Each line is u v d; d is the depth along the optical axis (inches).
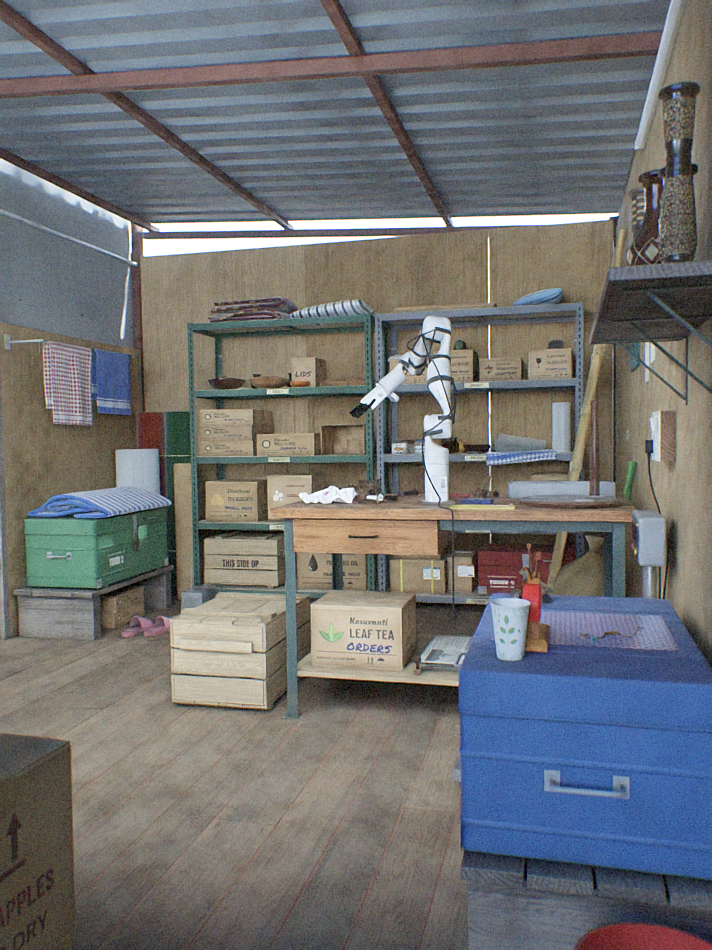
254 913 71.30
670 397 95.54
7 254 174.64
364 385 191.87
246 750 108.09
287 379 205.38
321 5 102.96
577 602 83.04
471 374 189.35
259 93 131.18
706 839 56.10
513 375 186.19
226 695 123.62
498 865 59.38
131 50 118.03
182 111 140.38
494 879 58.73
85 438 199.51
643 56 113.26
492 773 59.58
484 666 60.65
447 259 203.40
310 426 214.53
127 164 173.93
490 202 187.86
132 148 160.98
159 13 106.91
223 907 72.29
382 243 207.32
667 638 67.93
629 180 154.19
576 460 162.58
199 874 77.76
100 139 158.80
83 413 182.83
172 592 217.53
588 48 105.09
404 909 71.51
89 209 204.88
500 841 59.68
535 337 198.97
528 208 191.62
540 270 197.91
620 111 134.76
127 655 156.59
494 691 59.17
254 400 218.12
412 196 185.58
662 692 56.26
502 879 58.59
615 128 142.11
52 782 47.64
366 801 92.50
